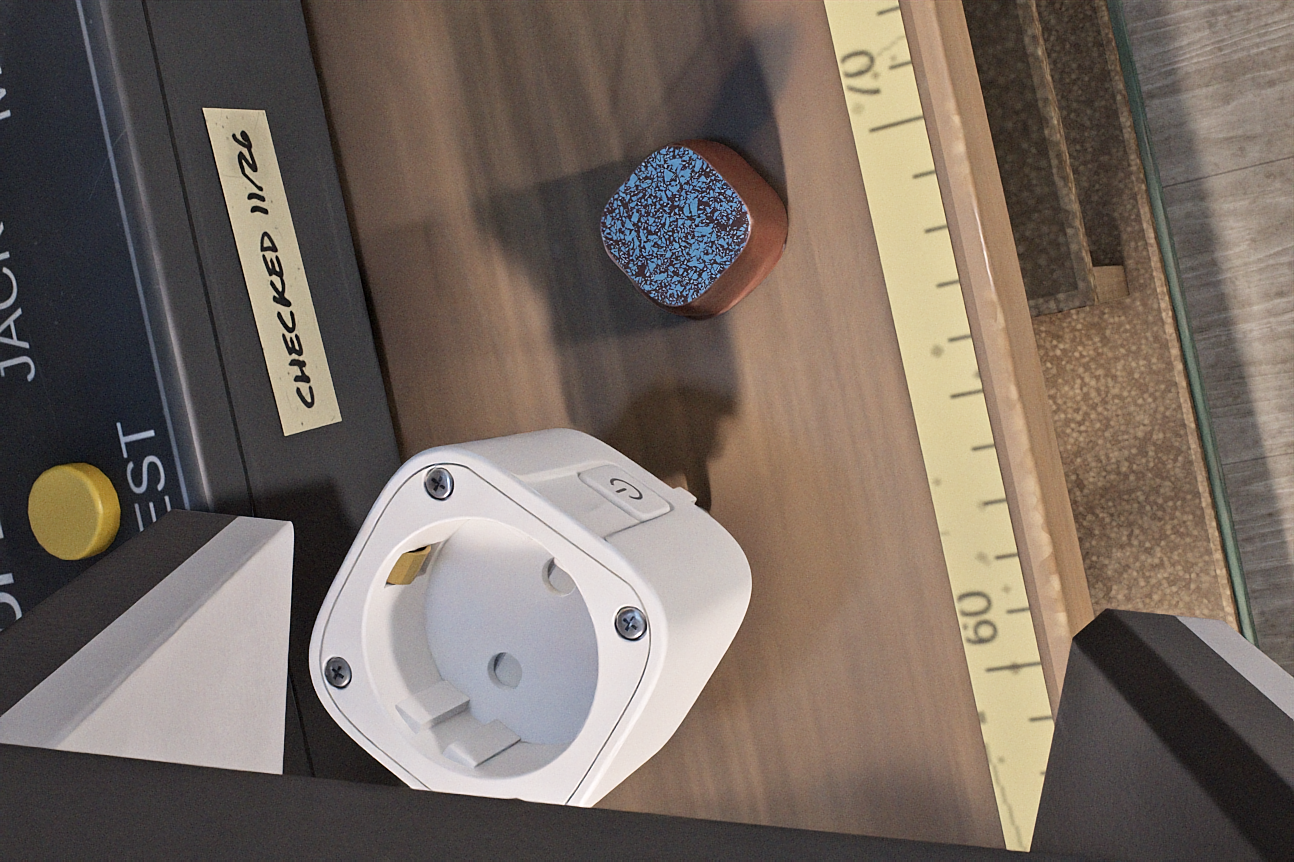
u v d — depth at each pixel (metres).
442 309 0.325
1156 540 0.907
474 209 0.320
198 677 0.078
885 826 0.300
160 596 0.078
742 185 0.283
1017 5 0.617
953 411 0.287
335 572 0.302
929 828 0.296
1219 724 0.077
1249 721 0.077
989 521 0.286
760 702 0.307
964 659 0.291
